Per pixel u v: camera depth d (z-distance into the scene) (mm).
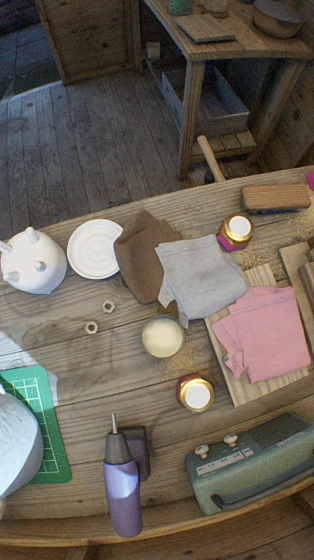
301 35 783
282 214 554
